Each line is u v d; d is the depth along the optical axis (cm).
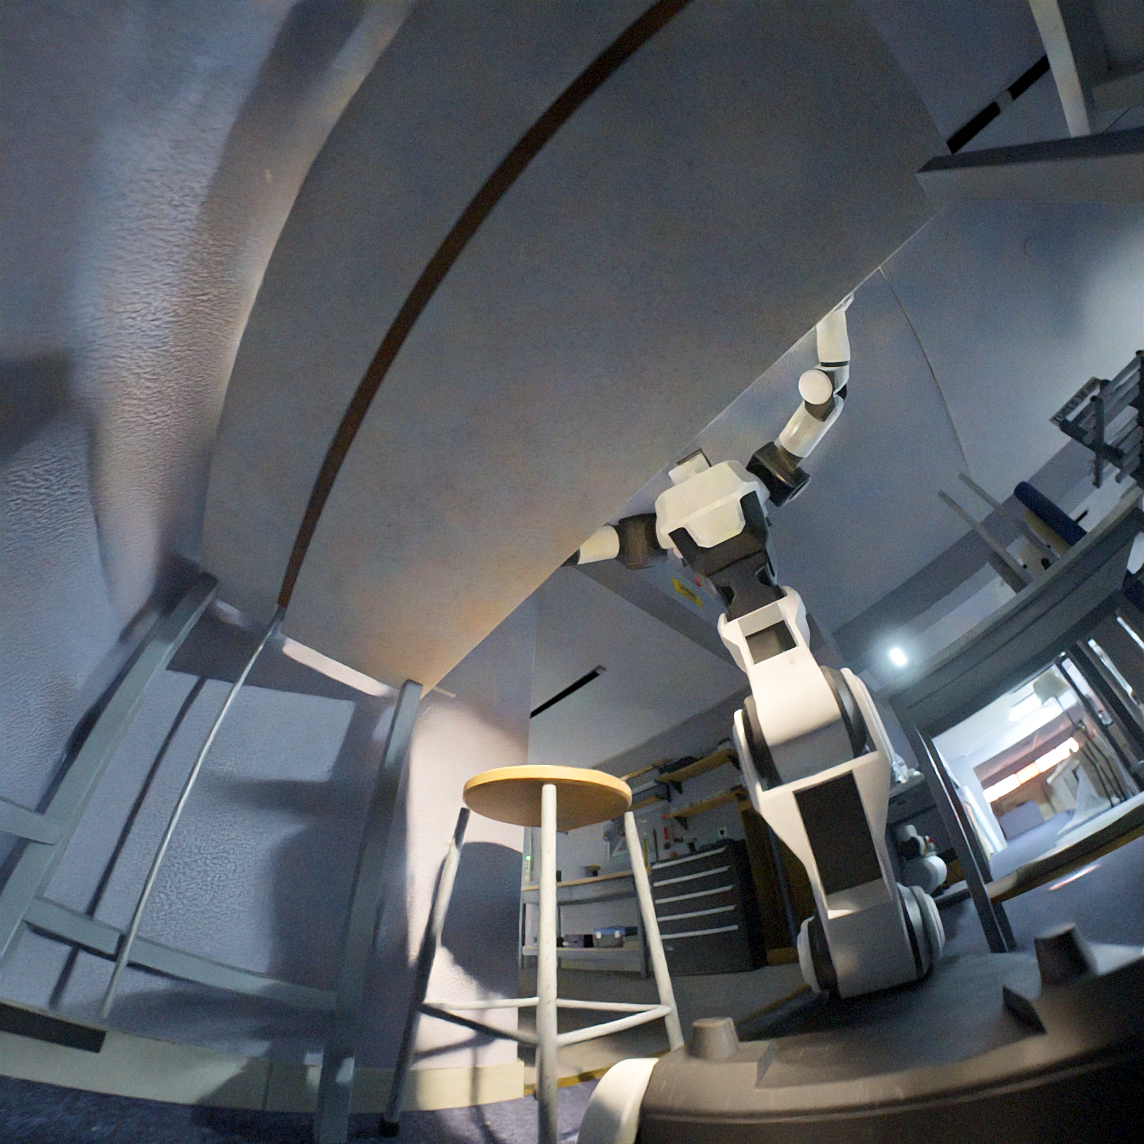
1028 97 64.2
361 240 32.6
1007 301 134.6
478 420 47.2
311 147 28.1
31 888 17.7
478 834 80.3
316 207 29.4
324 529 56.9
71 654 32.4
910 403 183.2
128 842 34.9
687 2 17.3
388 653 76.7
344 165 27.0
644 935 239.7
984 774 875.1
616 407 46.6
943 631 324.5
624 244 34.6
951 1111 8.7
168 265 22.9
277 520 55.4
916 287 141.9
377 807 60.7
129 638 49.0
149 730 47.5
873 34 16.3
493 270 36.1
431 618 69.9
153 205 16.8
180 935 32.1
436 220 32.2
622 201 31.7
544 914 43.1
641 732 410.4
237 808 51.7
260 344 38.3
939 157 22.6
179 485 48.6
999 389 169.2
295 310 36.4
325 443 47.9
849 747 43.8
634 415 47.2
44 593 24.7
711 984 155.5
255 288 39.3
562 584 269.3
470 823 80.9
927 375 171.3
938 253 128.1
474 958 59.9
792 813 42.9
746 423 197.5
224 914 39.0
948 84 73.2
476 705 103.5
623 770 426.7
